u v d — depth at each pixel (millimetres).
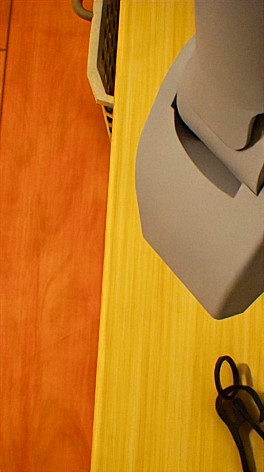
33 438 1642
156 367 764
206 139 500
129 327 770
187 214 520
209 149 521
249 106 457
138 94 812
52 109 1767
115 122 807
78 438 1644
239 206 493
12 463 1632
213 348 768
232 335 771
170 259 554
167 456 750
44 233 1718
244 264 499
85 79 1781
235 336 771
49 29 1800
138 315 772
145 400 758
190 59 486
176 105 516
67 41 1796
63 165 1745
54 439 1643
